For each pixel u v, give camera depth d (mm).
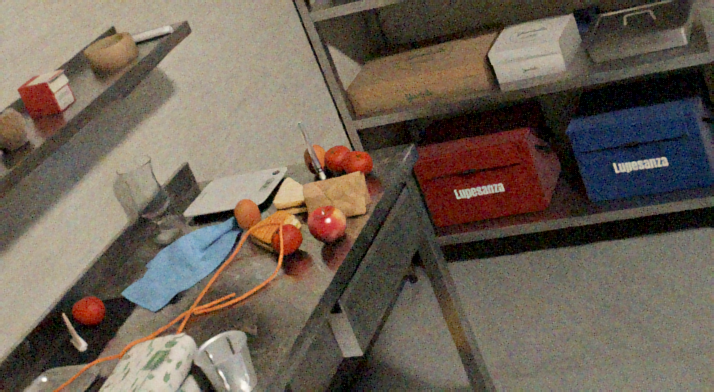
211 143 3043
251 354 2067
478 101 3537
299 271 2296
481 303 3647
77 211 2528
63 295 2416
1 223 2320
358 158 2585
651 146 3511
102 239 2585
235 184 2772
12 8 2466
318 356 3328
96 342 2300
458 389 2935
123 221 2662
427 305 3742
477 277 3798
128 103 2761
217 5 3197
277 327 2124
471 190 3755
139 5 2874
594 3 3788
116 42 2507
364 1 3498
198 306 2303
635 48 3395
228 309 2250
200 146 2996
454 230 3797
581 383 3121
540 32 3554
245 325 2170
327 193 2447
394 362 3508
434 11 3959
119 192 2668
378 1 3485
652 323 3259
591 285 3534
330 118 3670
